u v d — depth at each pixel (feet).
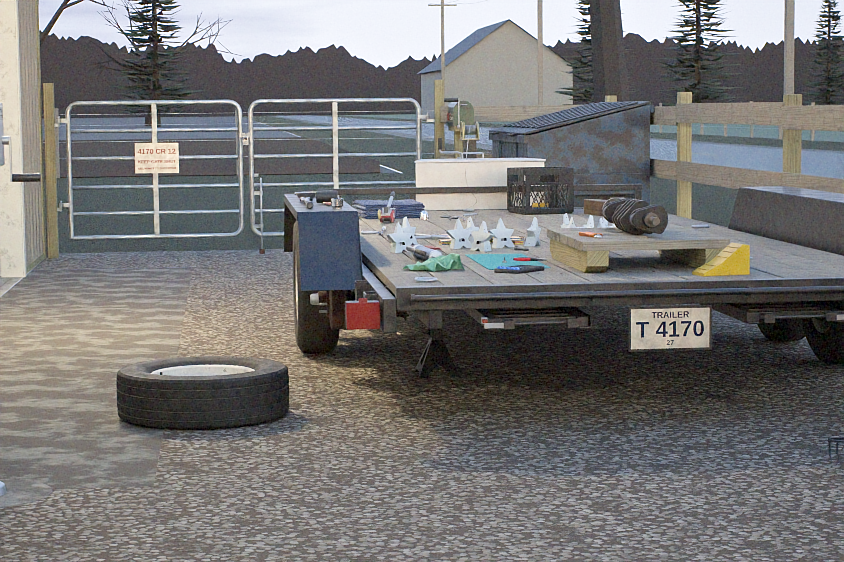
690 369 26.869
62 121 48.147
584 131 43.742
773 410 23.205
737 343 29.725
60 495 18.536
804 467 19.554
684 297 21.777
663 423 22.346
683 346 21.820
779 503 17.809
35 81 47.174
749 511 17.474
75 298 37.971
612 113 47.925
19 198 42.827
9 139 18.253
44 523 17.284
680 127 41.766
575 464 19.854
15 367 27.835
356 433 21.887
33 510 17.852
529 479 19.083
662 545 16.164
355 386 25.578
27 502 18.174
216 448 21.015
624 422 22.446
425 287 21.409
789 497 18.075
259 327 32.596
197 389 22.090
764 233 29.584
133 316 34.545
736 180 37.024
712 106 38.714
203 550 16.161
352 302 21.461
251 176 48.877
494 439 21.396
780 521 17.042
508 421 22.607
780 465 19.677
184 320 33.801
